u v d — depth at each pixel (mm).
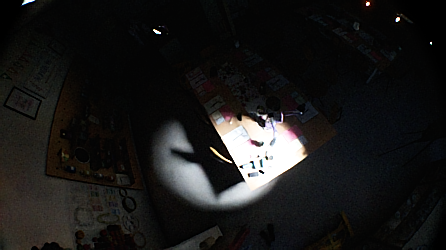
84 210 1602
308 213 2141
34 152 1205
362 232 1699
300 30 3174
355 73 2411
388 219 1472
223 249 1182
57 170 1432
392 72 1720
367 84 2262
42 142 1371
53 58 1892
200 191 2836
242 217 2470
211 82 2516
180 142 3283
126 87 4116
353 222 1816
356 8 2780
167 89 3927
